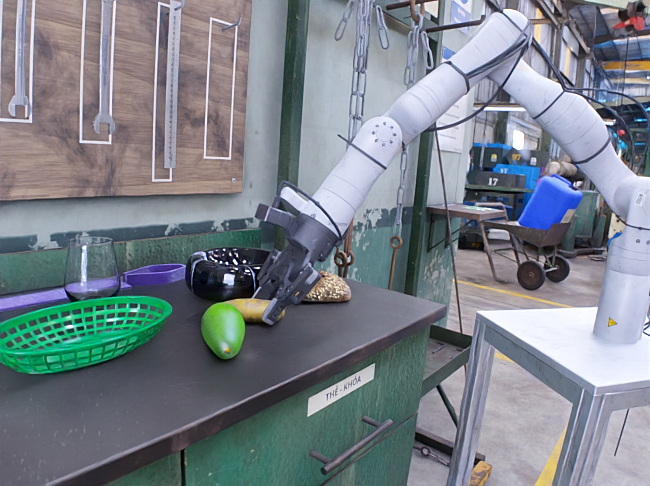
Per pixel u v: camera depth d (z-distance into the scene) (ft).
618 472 5.443
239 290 2.492
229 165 3.438
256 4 3.445
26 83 2.253
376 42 4.738
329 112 4.358
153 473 1.387
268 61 3.655
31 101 2.292
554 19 39.685
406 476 3.045
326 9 4.060
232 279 2.483
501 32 2.434
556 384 2.494
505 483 5.260
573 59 72.978
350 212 2.345
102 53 2.431
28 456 1.142
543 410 7.037
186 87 3.025
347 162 2.333
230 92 3.316
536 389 7.754
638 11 20.048
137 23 2.664
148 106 2.839
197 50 3.031
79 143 2.545
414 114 2.392
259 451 1.777
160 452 1.313
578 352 2.636
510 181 27.586
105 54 2.445
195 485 1.538
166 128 2.857
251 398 1.591
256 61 3.560
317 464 2.128
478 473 5.148
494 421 6.673
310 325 2.332
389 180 5.417
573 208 14.560
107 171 2.711
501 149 32.996
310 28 3.950
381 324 2.419
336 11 4.169
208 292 2.513
